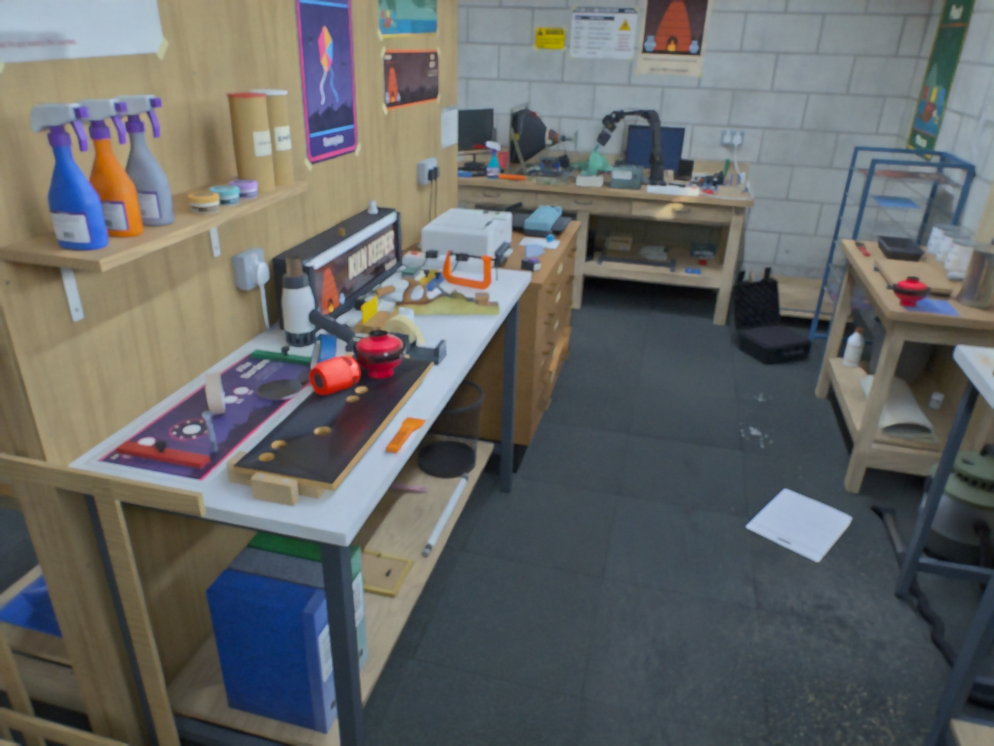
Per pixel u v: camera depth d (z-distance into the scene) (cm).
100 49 131.2
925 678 206.8
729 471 302.2
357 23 228.0
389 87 258.4
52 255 114.0
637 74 470.6
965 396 204.6
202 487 130.8
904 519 274.9
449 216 280.6
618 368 391.9
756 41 445.5
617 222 514.5
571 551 253.5
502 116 504.5
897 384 314.9
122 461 137.7
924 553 257.0
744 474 300.5
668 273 450.2
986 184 308.9
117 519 128.1
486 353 274.5
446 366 179.9
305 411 147.2
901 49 427.9
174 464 137.1
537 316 264.4
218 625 155.5
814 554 254.8
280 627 150.4
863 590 239.1
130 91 139.7
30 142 119.8
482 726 189.1
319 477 125.9
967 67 348.7
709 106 467.7
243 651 157.0
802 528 267.5
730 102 463.5
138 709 167.2
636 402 356.5
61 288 129.9
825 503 283.1
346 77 225.4
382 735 186.1
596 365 394.7
